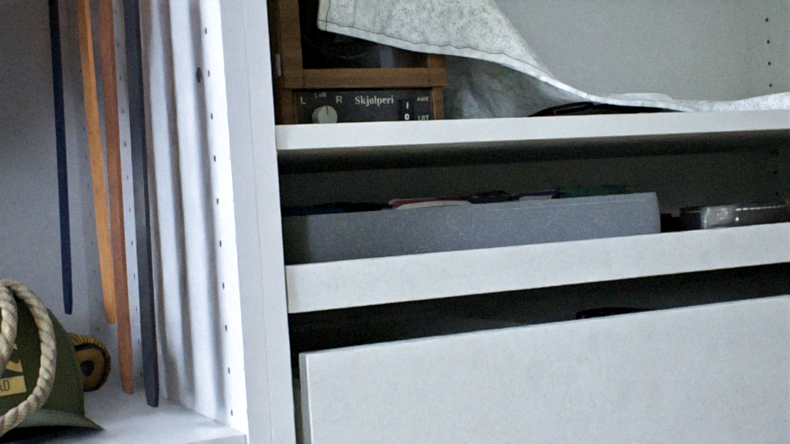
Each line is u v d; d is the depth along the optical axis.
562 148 1.219
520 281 0.972
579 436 0.995
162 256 1.056
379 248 0.979
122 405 1.043
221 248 0.896
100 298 1.310
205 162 0.919
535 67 1.073
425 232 0.998
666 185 1.734
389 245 0.983
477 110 1.279
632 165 1.708
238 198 0.866
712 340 1.057
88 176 1.325
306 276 0.892
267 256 0.875
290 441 0.880
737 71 1.793
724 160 1.781
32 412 0.846
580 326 0.997
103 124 1.238
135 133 0.879
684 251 1.045
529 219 1.043
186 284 0.991
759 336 1.080
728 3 1.788
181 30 0.954
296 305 0.888
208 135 0.907
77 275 1.369
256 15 0.874
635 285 1.708
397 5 1.137
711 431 1.055
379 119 1.141
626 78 1.706
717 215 1.145
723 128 1.066
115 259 0.960
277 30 1.094
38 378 0.922
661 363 1.033
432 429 0.936
